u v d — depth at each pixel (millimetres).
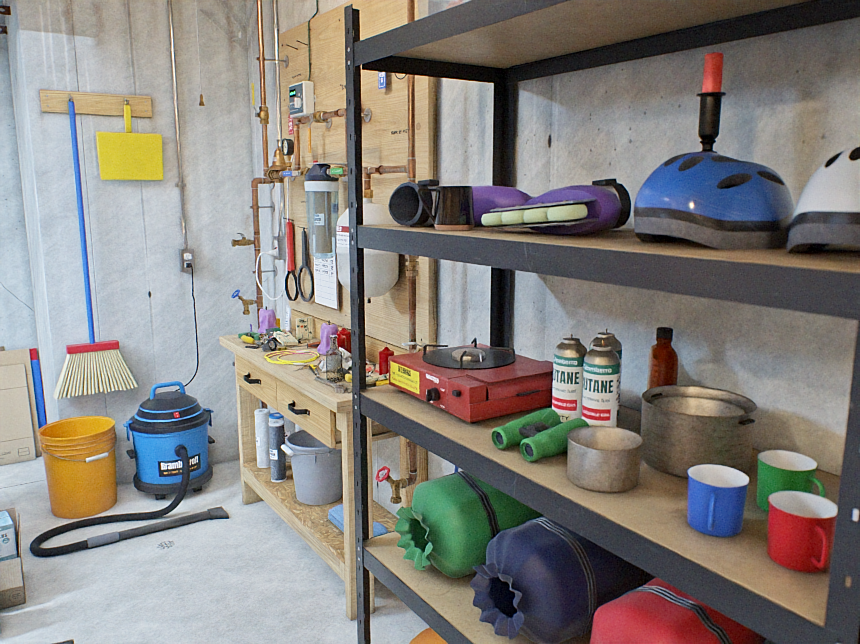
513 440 1349
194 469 3253
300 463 2694
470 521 1607
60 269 3143
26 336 3773
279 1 3060
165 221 3353
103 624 2318
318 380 2360
